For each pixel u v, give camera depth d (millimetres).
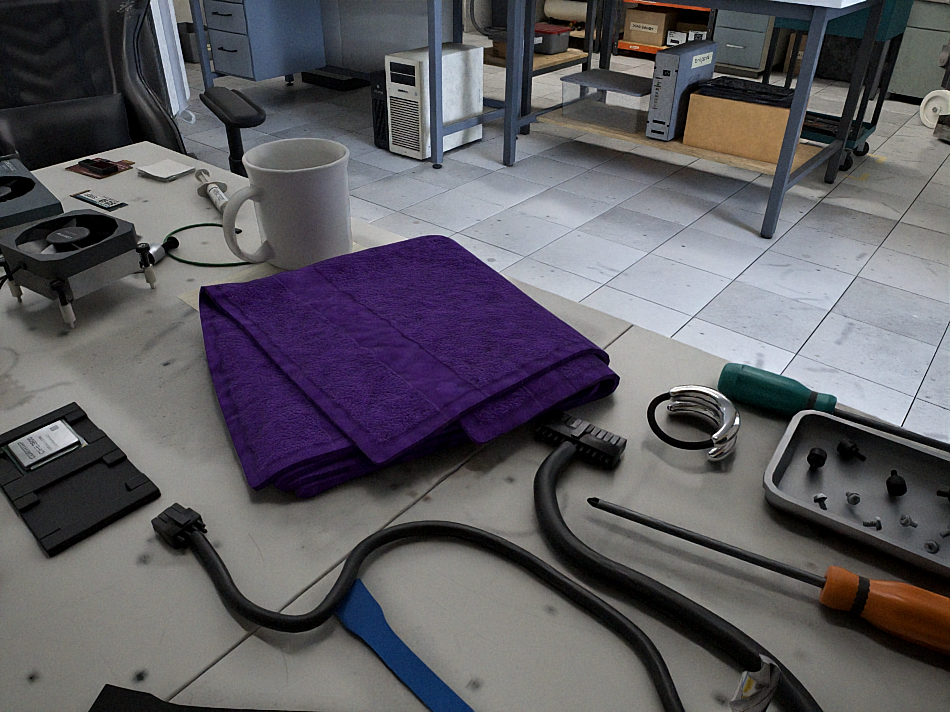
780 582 343
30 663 302
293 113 3799
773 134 2570
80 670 300
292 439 399
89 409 452
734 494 394
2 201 675
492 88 4298
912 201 2825
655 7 5159
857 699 292
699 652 311
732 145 2679
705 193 2855
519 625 323
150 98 1606
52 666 301
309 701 291
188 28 5227
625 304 2087
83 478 395
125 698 286
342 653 310
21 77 1522
